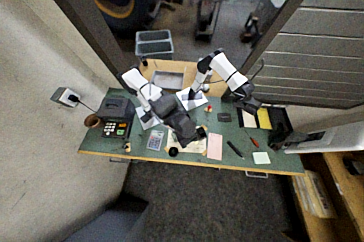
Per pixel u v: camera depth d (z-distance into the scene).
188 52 2.650
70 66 0.627
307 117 1.124
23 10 0.434
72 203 0.718
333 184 1.030
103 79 0.855
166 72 0.995
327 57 0.495
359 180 0.847
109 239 0.719
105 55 0.634
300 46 0.463
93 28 0.533
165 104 0.297
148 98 0.307
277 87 0.709
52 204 0.602
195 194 1.390
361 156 0.886
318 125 1.195
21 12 0.430
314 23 0.387
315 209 0.982
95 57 0.659
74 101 0.602
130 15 2.350
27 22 0.448
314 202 1.005
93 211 0.909
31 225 0.521
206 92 0.937
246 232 1.240
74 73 0.652
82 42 0.575
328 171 1.073
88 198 0.844
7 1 0.395
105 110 0.680
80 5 0.462
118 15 2.371
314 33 0.415
